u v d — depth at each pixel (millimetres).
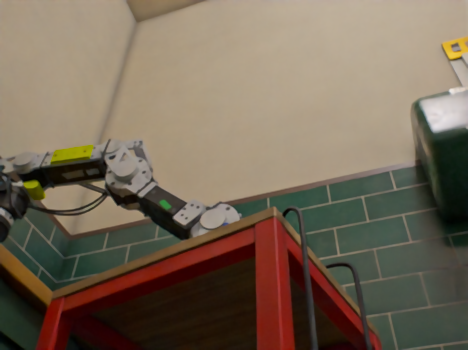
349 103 1425
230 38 1906
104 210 1447
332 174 1259
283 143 1398
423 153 1089
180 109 1681
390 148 1256
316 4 1873
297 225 1175
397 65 1473
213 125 1560
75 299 669
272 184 1302
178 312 714
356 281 622
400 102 1360
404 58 1485
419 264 1007
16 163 1018
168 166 1492
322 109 1445
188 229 898
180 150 1527
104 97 1809
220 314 717
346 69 1539
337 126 1375
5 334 652
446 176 988
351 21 1716
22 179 1032
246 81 1670
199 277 653
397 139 1269
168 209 859
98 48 1850
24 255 1205
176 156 1513
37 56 1456
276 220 564
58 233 1354
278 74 1638
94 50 1816
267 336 471
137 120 1720
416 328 921
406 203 1119
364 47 1588
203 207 850
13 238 1181
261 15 1952
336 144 1328
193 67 1845
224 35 1937
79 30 1739
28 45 1425
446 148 994
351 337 707
